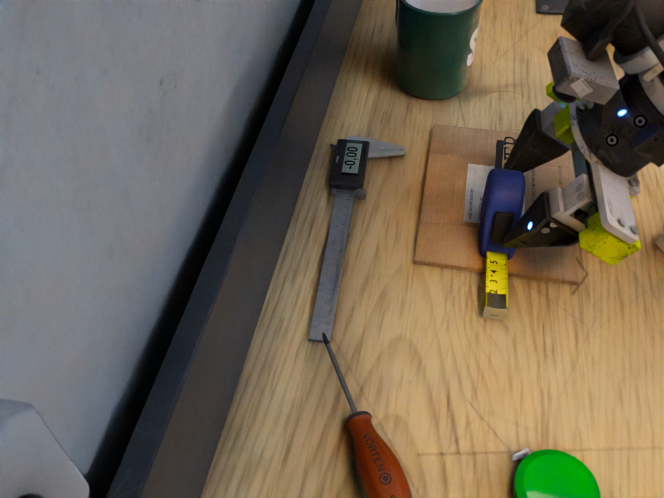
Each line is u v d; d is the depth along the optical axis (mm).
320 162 614
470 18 615
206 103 421
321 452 424
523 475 399
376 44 749
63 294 281
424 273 523
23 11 231
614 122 429
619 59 409
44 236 262
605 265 526
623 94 427
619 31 387
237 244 411
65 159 269
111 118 302
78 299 294
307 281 519
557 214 443
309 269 527
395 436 431
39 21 241
